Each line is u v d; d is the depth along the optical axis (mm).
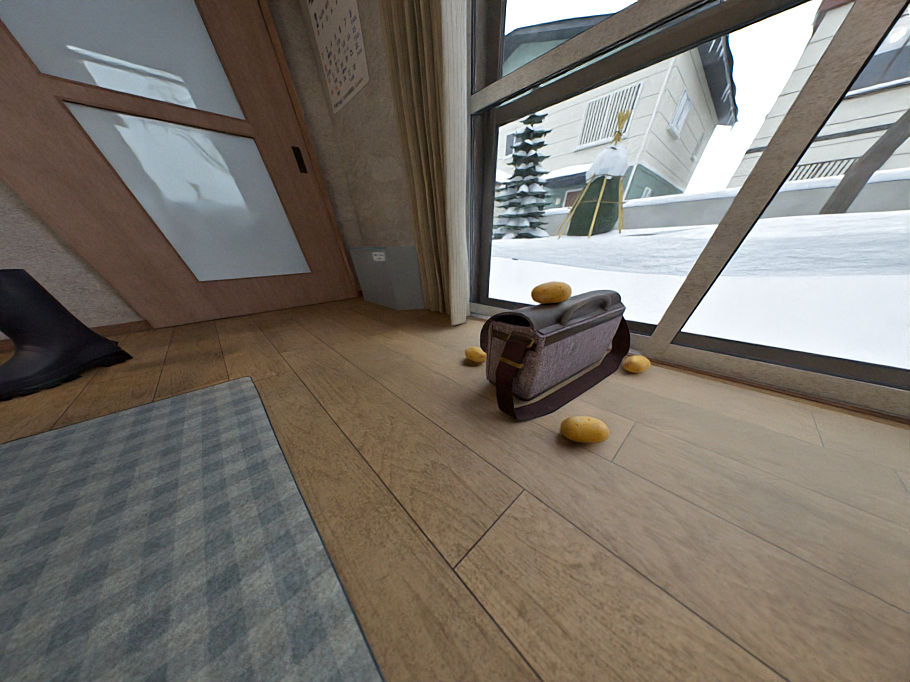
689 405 527
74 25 728
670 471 379
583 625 229
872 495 337
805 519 310
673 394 566
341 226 1470
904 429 448
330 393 603
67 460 422
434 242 1001
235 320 1241
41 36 707
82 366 721
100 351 756
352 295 1675
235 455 424
